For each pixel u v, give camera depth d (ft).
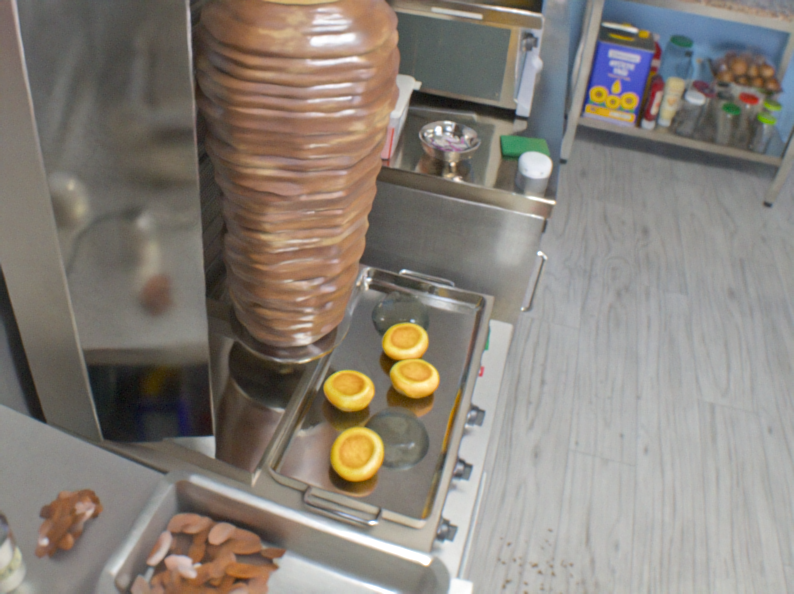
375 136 2.776
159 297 2.707
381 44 2.566
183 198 2.437
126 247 2.602
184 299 2.689
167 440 3.187
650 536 5.025
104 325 2.850
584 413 6.148
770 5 7.751
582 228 8.539
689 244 8.173
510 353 6.848
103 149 2.389
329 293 3.181
